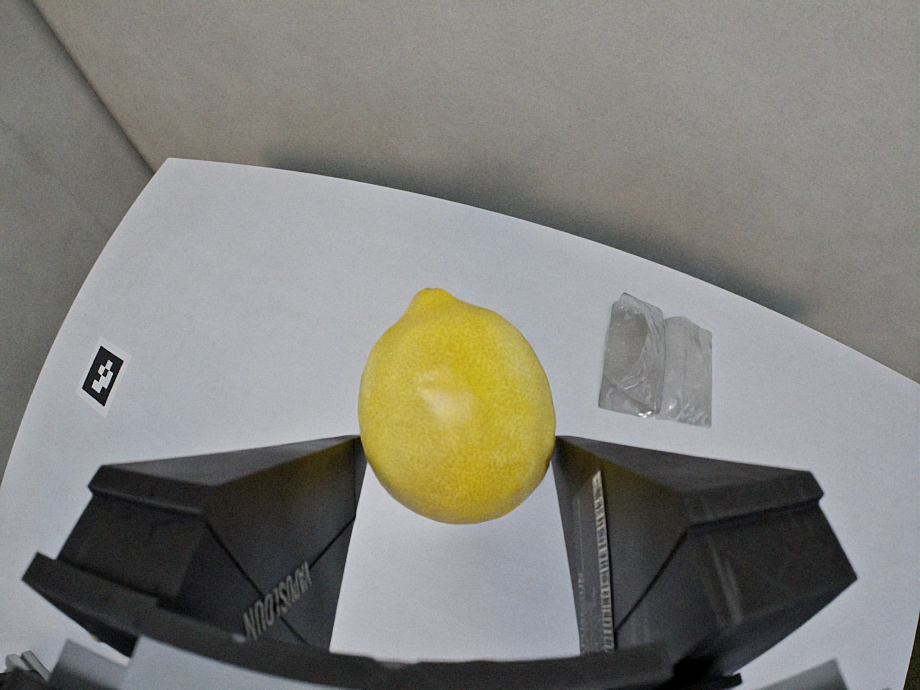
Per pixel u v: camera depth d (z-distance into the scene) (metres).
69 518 0.345
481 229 0.464
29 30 0.492
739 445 0.370
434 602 0.331
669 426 0.381
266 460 0.075
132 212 0.511
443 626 0.323
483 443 0.107
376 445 0.114
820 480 0.349
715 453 0.369
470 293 0.435
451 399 0.107
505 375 0.113
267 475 0.067
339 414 0.394
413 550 0.349
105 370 0.415
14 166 0.625
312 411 0.395
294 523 0.077
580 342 0.414
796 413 0.378
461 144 0.710
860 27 0.242
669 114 0.496
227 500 0.053
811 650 0.279
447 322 0.118
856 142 0.364
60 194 0.808
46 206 0.774
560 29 0.441
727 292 0.432
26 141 0.631
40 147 0.681
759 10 0.297
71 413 0.395
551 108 0.572
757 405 0.384
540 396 0.119
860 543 0.316
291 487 0.077
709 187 0.578
